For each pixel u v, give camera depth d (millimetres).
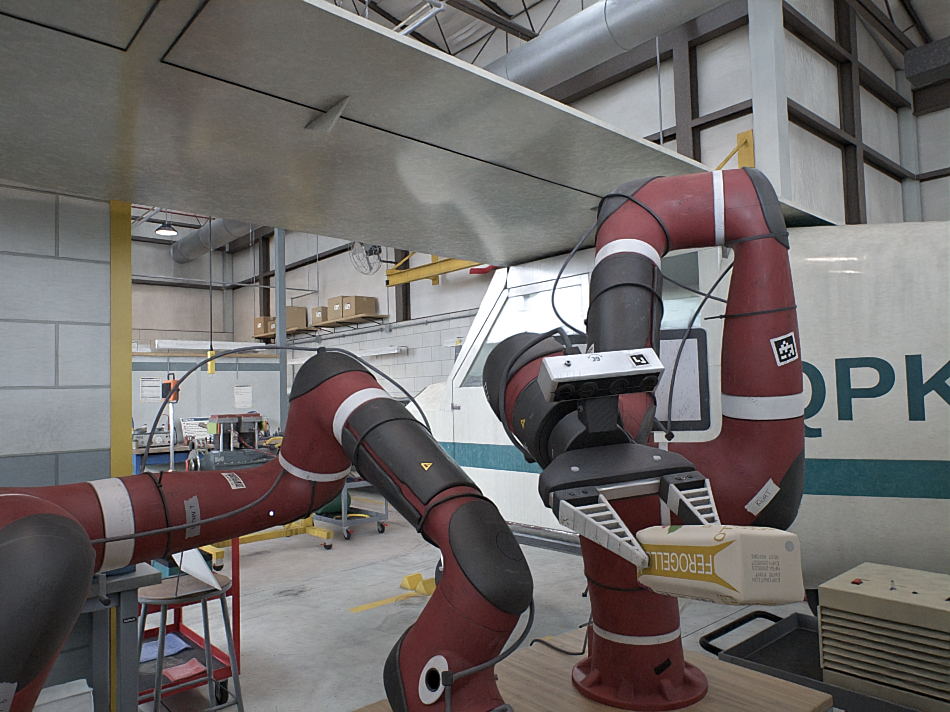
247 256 14173
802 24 6290
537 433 543
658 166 1919
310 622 4118
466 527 647
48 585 534
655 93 6734
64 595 544
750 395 906
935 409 1959
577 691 1044
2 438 2002
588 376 484
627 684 1006
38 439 2062
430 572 5197
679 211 911
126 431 2222
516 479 3123
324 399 862
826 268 2162
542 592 4596
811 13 6663
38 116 1518
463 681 614
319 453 919
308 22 1177
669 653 1020
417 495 693
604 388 496
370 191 2067
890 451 2030
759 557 341
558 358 494
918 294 1991
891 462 2027
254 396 8358
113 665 2160
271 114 1527
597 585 1045
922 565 2000
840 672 1627
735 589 337
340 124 1588
